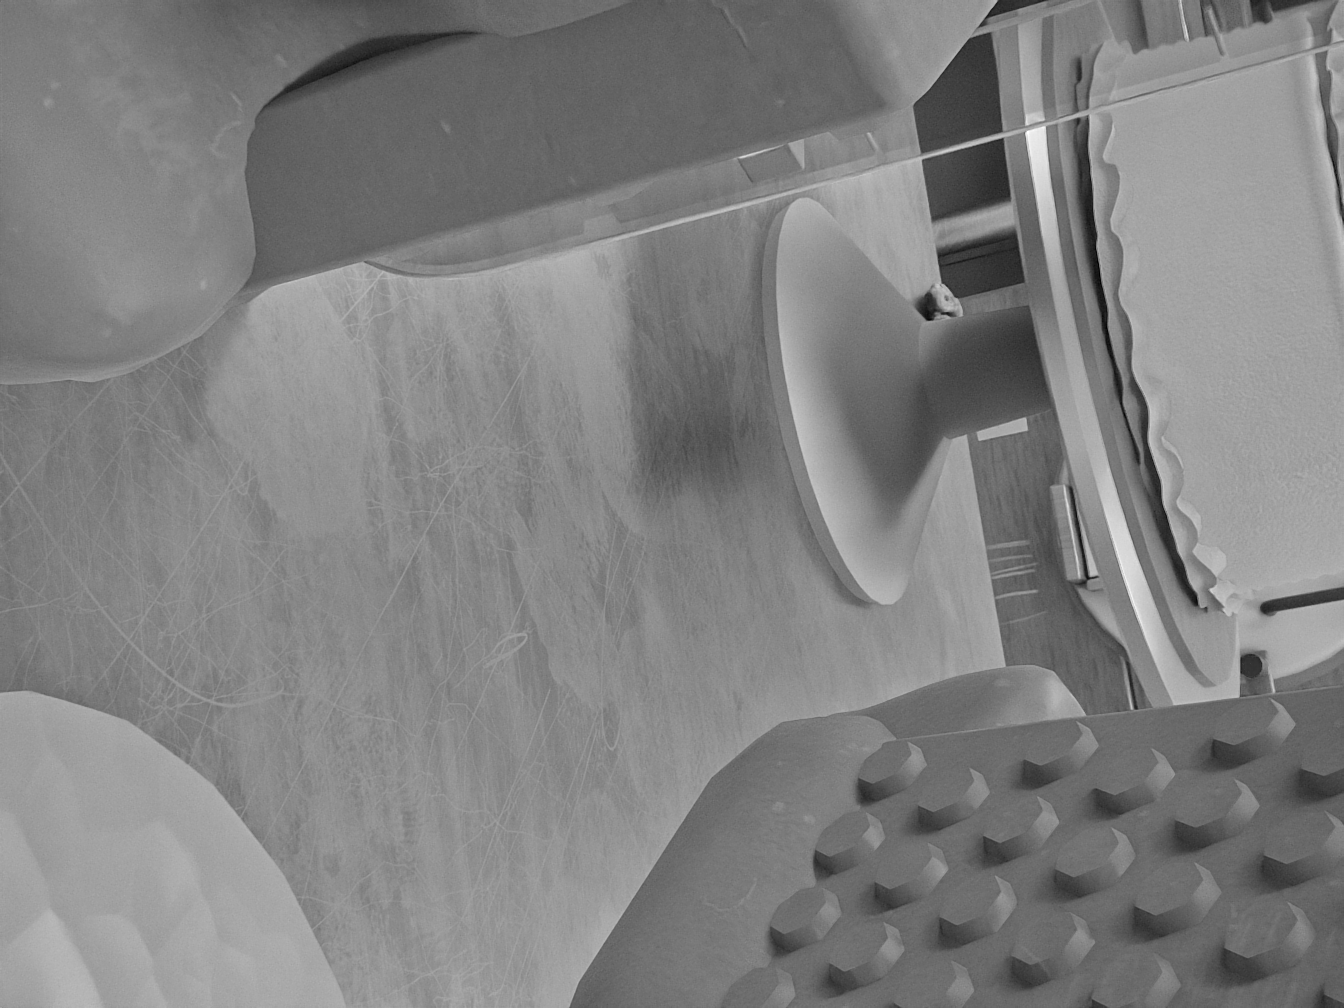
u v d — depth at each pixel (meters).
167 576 0.441
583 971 0.577
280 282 0.073
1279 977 0.076
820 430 0.818
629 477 0.672
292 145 0.068
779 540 0.789
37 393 0.414
